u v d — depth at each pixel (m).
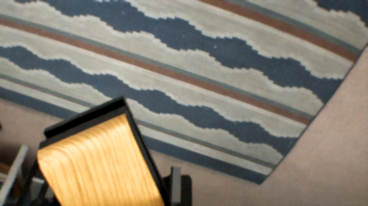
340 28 1.097
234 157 1.767
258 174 1.822
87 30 1.397
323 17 1.089
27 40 1.512
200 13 1.218
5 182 2.055
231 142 1.689
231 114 1.552
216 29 1.251
